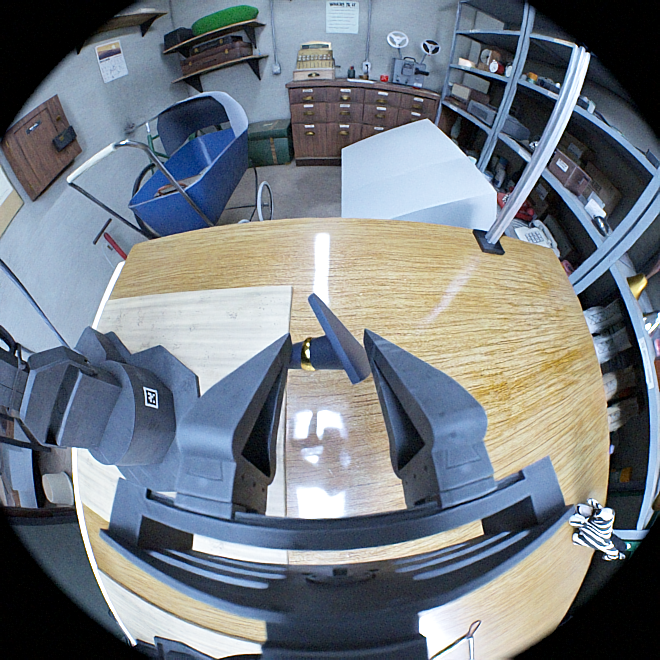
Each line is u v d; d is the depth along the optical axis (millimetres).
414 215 895
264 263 350
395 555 174
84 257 853
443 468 51
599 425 208
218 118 876
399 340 294
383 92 1175
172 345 278
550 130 135
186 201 677
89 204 780
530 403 248
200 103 700
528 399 251
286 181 1817
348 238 373
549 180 503
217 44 704
